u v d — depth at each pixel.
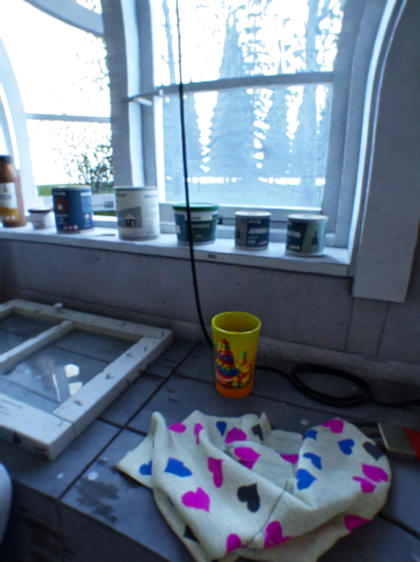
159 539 0.295
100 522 0.310
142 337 0.642
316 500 0.289
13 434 0.389
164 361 0.605
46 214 0.826
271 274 0.576
